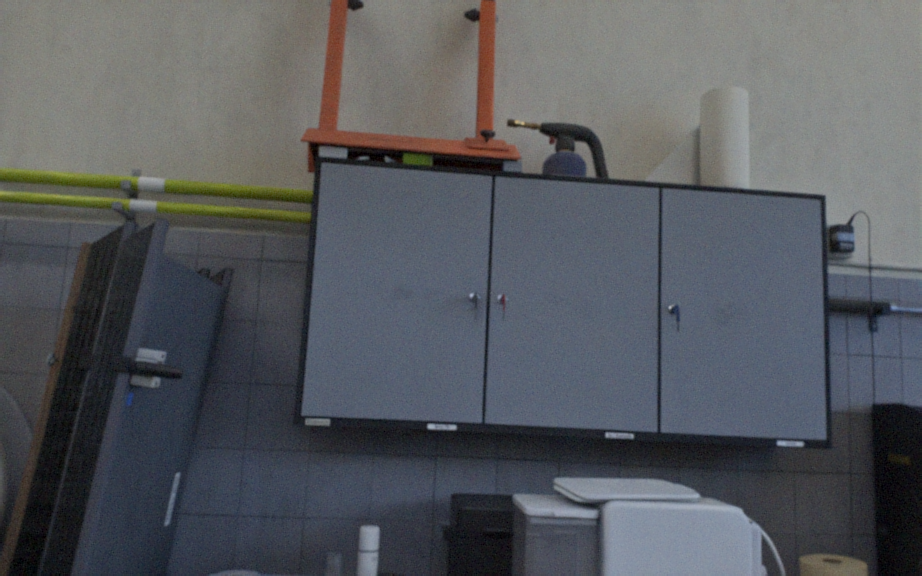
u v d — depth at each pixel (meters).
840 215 1.871
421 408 1.501
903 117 1.930
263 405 1.657
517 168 1.597
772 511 1.735
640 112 1.859
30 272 1.650
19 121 1.704
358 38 1.814
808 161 1.884
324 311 1.510
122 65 1.747
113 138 1.719
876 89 1.934
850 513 1.753
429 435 1.683
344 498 1.645
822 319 1.614
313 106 1.778
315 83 1.786
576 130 1.703
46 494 1.116
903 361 1.822
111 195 1.700
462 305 1.540
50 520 1.114
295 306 1.696
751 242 1.623
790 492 1.746
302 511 1.632
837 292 1.831
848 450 1.775
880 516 1.724
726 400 1.566
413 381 1.507
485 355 1.532
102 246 1.181
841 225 1.778
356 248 1.536
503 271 1.560
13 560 1.101
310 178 1.751
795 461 1.758
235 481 1.628
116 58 1.748
